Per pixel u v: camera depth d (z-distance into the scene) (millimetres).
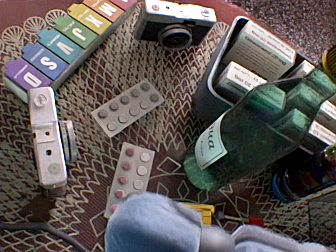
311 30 1932
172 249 56
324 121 470
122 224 58
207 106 434
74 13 430
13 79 364
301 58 505
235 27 505
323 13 2084
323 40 1939
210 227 64
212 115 446
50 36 403
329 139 436
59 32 435
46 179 304
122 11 459
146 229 56
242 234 64
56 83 395
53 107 334
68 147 341
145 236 56
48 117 328
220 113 435
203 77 477
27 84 368
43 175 304
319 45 1898
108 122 418
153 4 438
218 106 424
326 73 223
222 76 426
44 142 317
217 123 348
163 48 485
